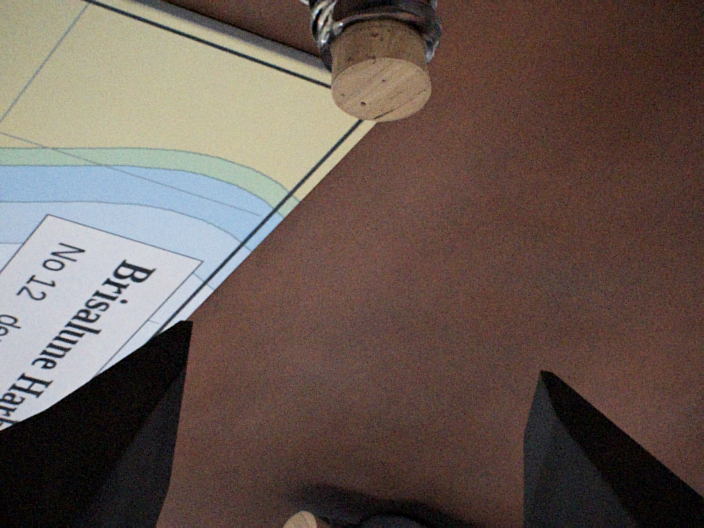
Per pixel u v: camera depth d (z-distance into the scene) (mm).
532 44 462
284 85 462
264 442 599
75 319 534
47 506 184
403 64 310
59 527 179
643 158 499
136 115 468
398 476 620
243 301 540
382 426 595
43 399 565
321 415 589
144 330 540
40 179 485
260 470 612
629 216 518
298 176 490
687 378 583
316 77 461
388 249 524
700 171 504
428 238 521
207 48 451
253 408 584
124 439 203
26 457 194
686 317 557
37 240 505
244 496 625
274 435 596
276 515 636
